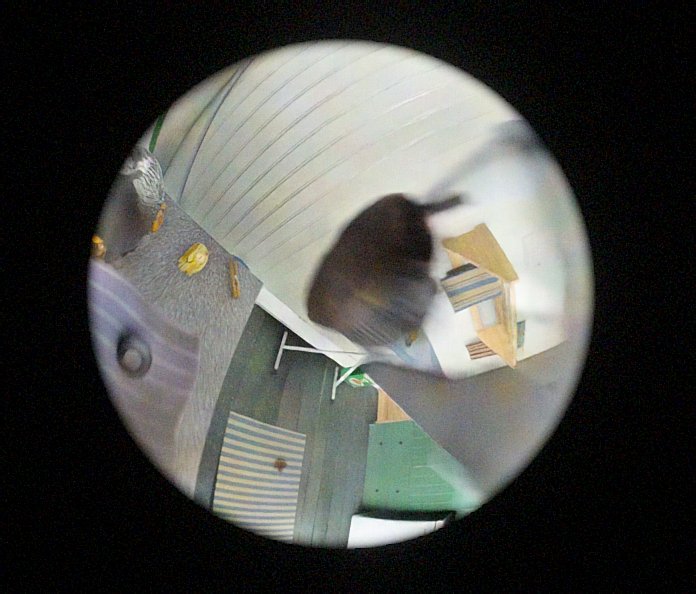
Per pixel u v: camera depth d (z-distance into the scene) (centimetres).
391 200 8.9
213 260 36.6
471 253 85.6
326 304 9.7
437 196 9.6
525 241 91.4
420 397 5.4
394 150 75.3
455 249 92.9
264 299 149.5
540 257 95.5
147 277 25.2
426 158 75.4
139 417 17.4
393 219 8.2
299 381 159.2
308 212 100.7
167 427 20.2
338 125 70.4
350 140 74.6
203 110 61.7
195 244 32.7
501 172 6.7
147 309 24.0
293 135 74.4
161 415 20.3
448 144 69.0
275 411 131.9
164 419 20.4
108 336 17.5
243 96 60.4
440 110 59.4
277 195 95.3
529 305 125.0
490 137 6.2
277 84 57.6
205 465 79.3
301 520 100.3
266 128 72.0
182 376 25.4
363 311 8.2
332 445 158.0
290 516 96.4
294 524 94.5
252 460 102.0
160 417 20.0
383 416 215.2
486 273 98.4
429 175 80.5
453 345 168.6
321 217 102.1
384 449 176.9
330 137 74.3
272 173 87.3
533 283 110.6
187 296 30.4
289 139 75.7
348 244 9.4
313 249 116.3
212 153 79.3
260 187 92.6
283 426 131.6
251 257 124.7
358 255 8.5
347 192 91.5
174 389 23.6
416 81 52.4
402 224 8.0
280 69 52.4
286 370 153.3
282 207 99.7
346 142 75.3
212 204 99.9
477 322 141.3
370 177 85.3
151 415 19.1
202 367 28.7
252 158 82.1
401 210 8.3
